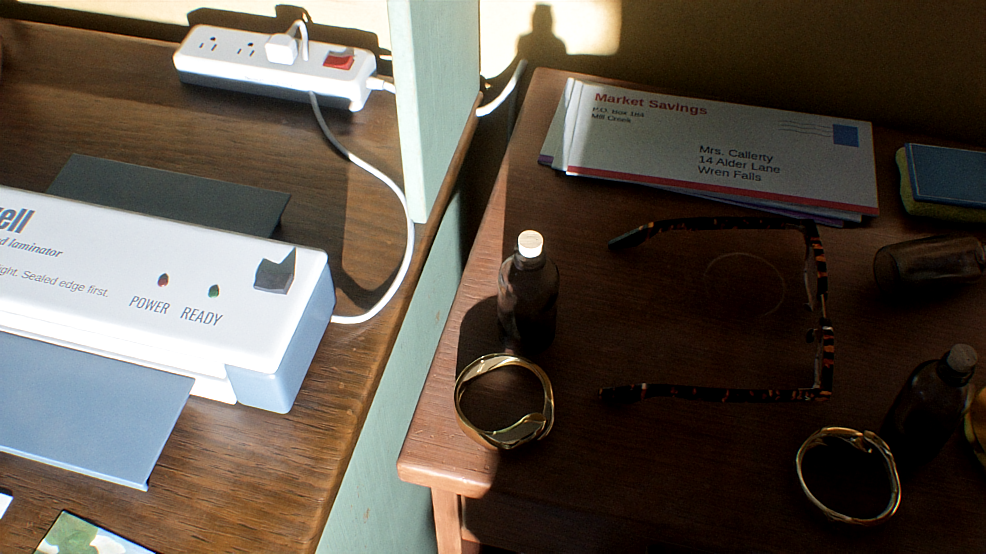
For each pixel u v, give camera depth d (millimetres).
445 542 762
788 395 614
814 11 783
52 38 963
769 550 594
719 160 778
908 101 824
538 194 770
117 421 663
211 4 947
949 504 607
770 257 730
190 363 669
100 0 979
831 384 612
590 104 818
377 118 883
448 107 798
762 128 800
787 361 674
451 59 775
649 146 788
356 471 784
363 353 731
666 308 703
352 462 767
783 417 648
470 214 1091
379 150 858
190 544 641
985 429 624
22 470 675
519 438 624
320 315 716
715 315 698
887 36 782
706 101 820
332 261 784
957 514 603
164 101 902
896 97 825
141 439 655
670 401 656
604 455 633
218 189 794
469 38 820
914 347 680
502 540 735
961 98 807
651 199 766
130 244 708
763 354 678
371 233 801
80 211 729
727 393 620
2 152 866
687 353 679
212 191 792
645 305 704
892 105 832
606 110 814
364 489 821
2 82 924
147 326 664
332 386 714
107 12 990
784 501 611
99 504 659
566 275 722
